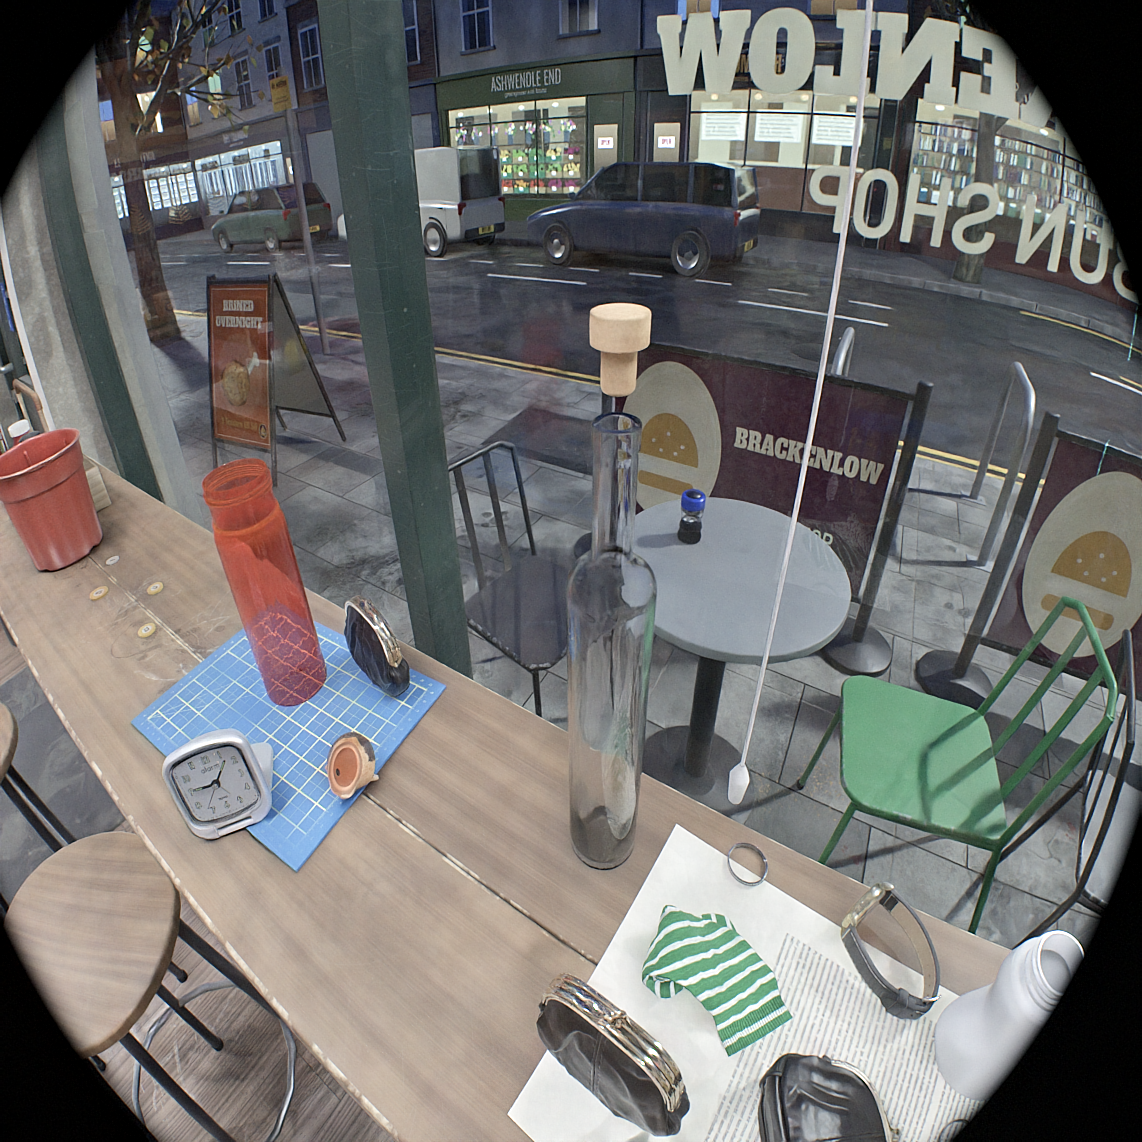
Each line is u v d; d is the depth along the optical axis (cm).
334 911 43.2
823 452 196.1
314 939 41.4
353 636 61.2
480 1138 31.8
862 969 36.8
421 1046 35.9
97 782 176.8
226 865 45.9
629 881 44.8
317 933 41.8
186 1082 112.3
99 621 72.0
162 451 158.2
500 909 43.4
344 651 66.2
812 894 42.9
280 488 341.6
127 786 51.8
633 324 26.5
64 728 194.8
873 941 39.6
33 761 181.8
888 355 564.1
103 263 111.5
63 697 60.9
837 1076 31.0
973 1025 29.6
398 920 42.7
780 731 190.2
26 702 204.3
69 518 80.6
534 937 41.6
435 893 44.4
